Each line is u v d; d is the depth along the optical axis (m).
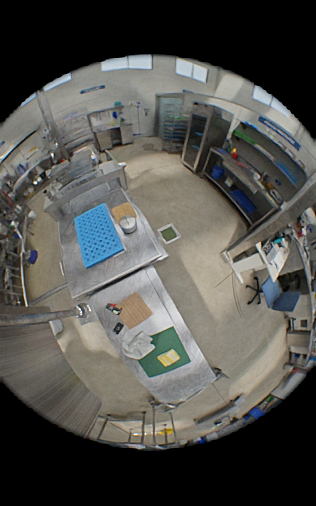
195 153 2.151
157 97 1.631
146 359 0.608
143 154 2.814
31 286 1.528
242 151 1.406
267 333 1.206
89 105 1.262
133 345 0.619
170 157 2.753
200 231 1.903
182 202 2.111
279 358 0.808
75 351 1.211
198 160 2.010
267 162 1.049
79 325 1.384
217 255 1.763
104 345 1.302
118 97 1.357
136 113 2.278
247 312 1.423
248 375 0.887
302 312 0.720
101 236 0.759
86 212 0.833
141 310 0.733
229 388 0.839
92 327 1.391
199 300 1.540
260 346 1.128
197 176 2.439
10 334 0.127
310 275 0.679
